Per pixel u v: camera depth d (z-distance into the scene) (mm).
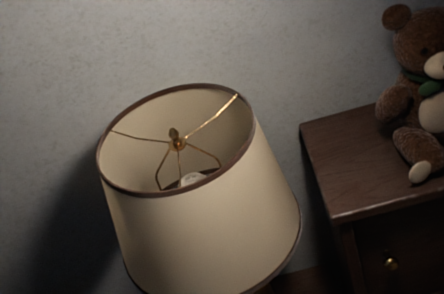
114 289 1641
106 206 1498
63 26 1254
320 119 1398
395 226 1299
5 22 1239
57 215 1498
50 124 1367
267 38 1311
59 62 1294
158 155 1392
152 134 1355
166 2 1249
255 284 1220
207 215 1135
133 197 1133
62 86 1323
